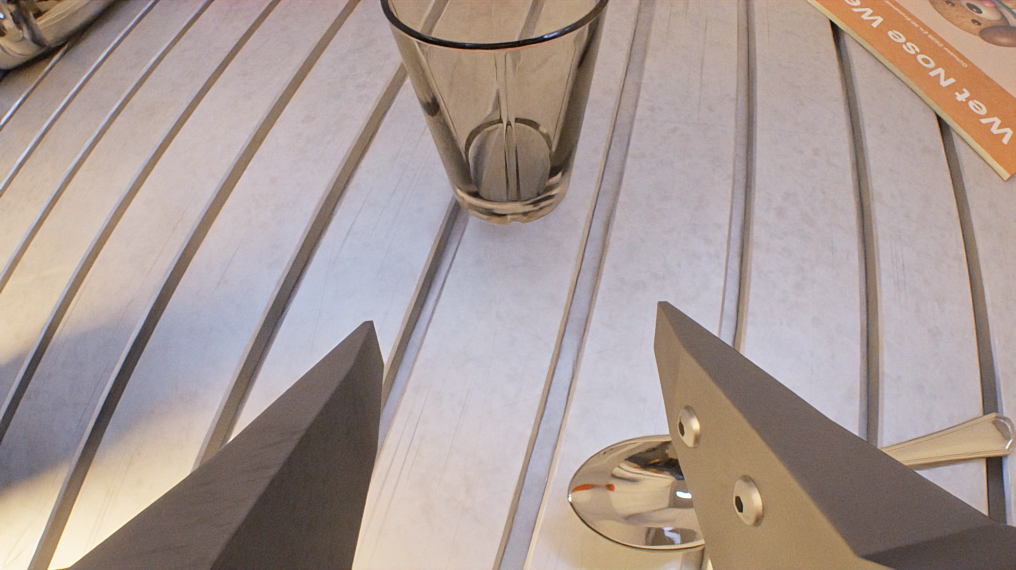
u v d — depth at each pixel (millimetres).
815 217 232
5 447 206
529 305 223
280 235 250
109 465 201
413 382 211
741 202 253
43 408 215
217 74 323
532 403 203
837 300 212
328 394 77
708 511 77
